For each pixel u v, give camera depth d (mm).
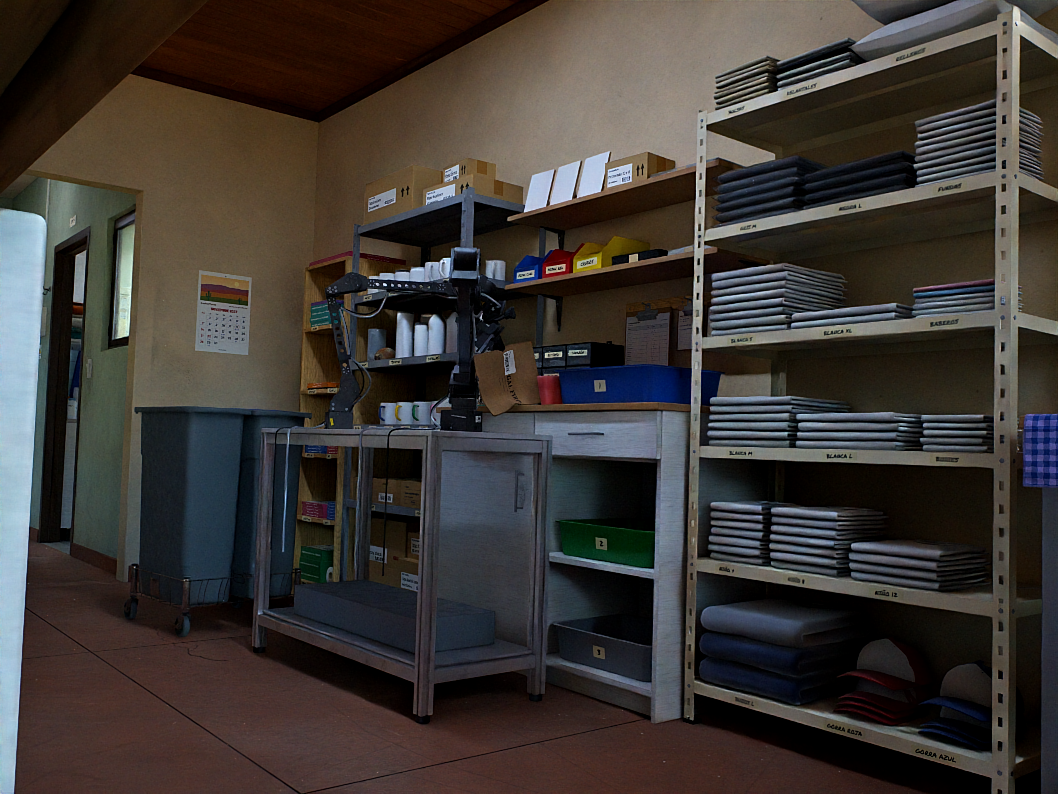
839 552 2411
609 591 3321
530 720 2673
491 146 4312
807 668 2475
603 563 2896
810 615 2595
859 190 2405
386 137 5055
